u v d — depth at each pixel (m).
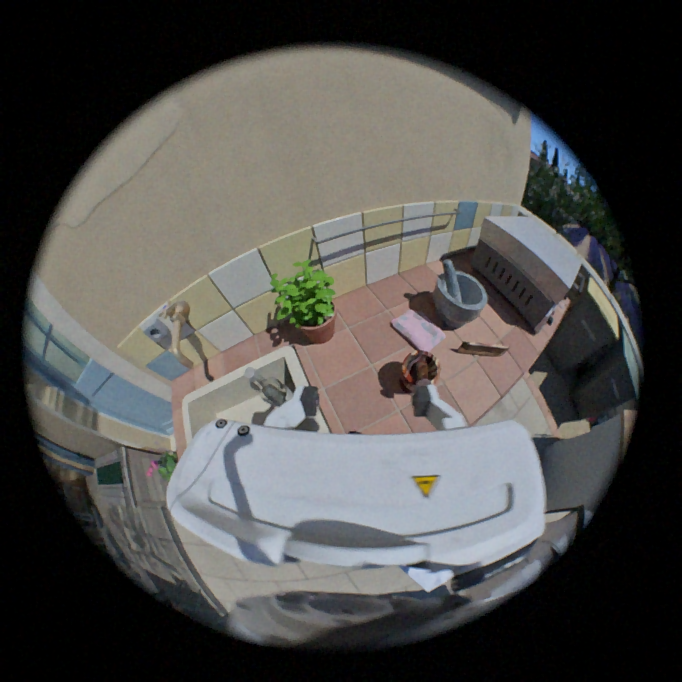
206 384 0.616
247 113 0.146
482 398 0.450
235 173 0.265
